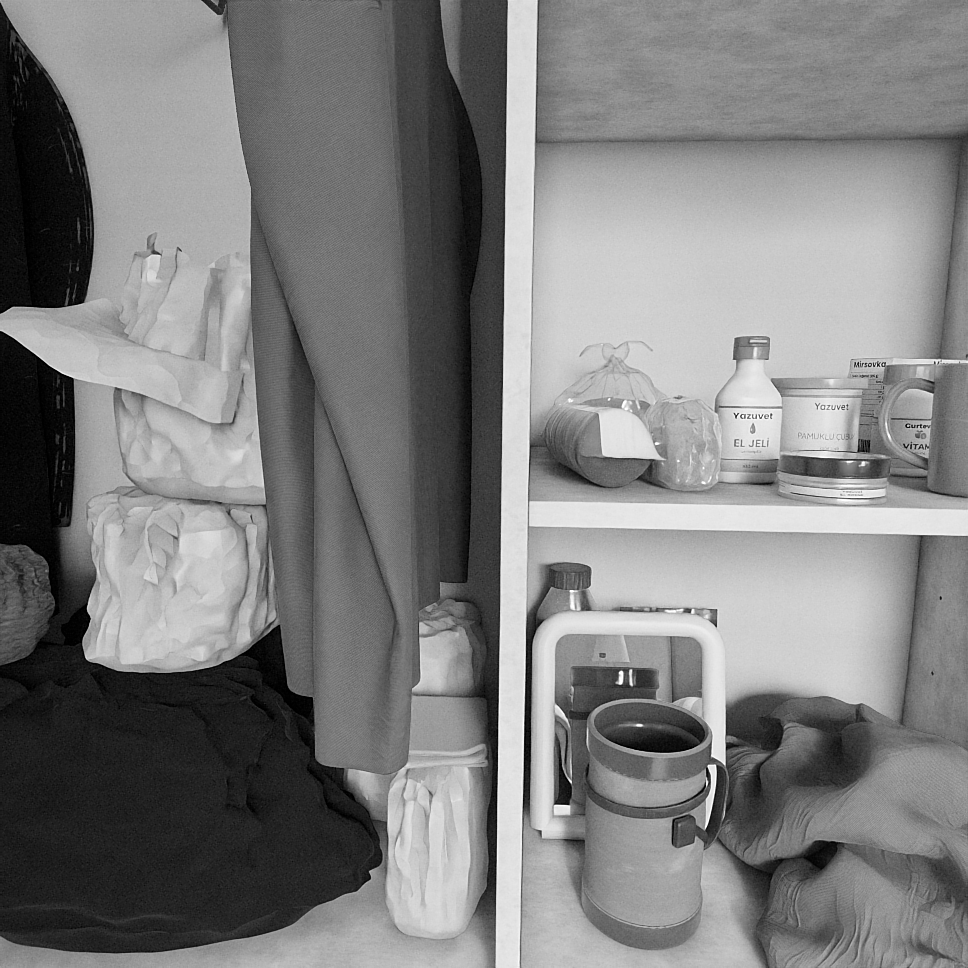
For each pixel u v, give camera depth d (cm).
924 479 62.3
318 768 66.7
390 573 47.2
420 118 70.1
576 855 71.9
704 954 59.5
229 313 57.3
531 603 95.3
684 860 59.1
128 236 91.2
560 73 67.3
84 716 58.6
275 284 48.1
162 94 88.4
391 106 51.3
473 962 58.4
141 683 61.3
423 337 73.4
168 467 59.3
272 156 42.6
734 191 86.2
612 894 60.3
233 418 60.3
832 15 56.3
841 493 48.3
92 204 90.9
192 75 87.9
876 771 61.5
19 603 59.9
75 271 90.1
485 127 86.8
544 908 64.6
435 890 58.7
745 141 85.3
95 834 56.3
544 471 65.3
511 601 49.3
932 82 68.5
